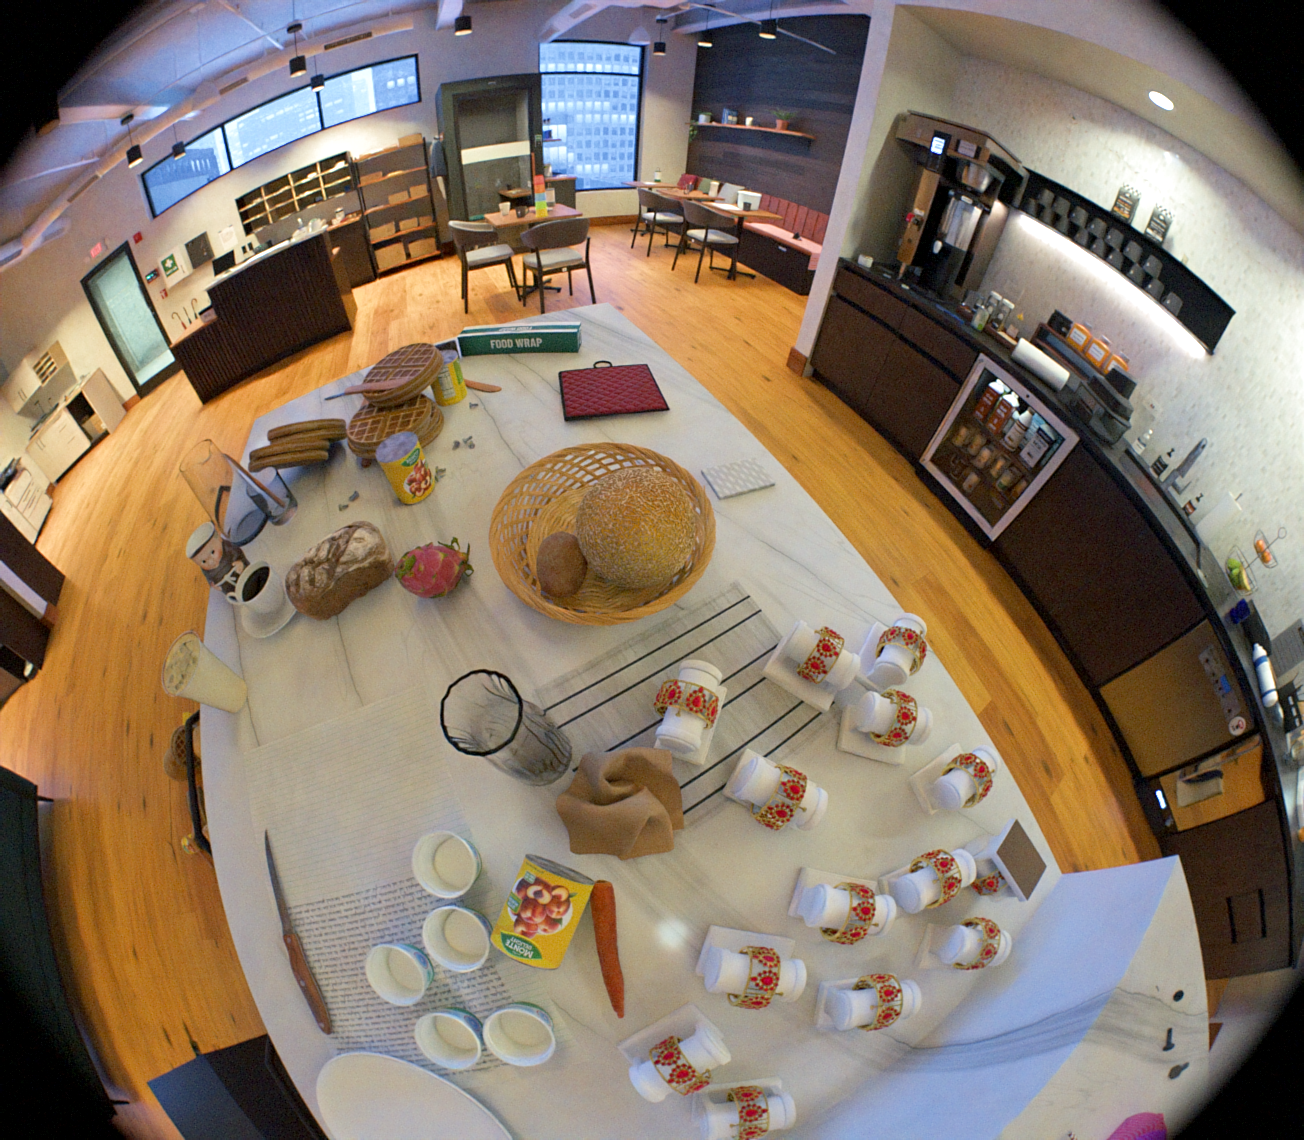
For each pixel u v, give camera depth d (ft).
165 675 1.066
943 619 5.224
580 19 5.375
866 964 1.070
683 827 1.384
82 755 2.488
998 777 1.471
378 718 1.521
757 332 9.545
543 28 6.261
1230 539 2.395
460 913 1.142
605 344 3.214
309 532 2.027
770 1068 0.838
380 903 1.109
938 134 3.270
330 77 5.192
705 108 11.582
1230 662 1.942
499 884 1.231
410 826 1.302
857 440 7.285
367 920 1.058
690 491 2.044
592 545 1.588
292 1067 0.522
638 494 1.543
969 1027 0.714
